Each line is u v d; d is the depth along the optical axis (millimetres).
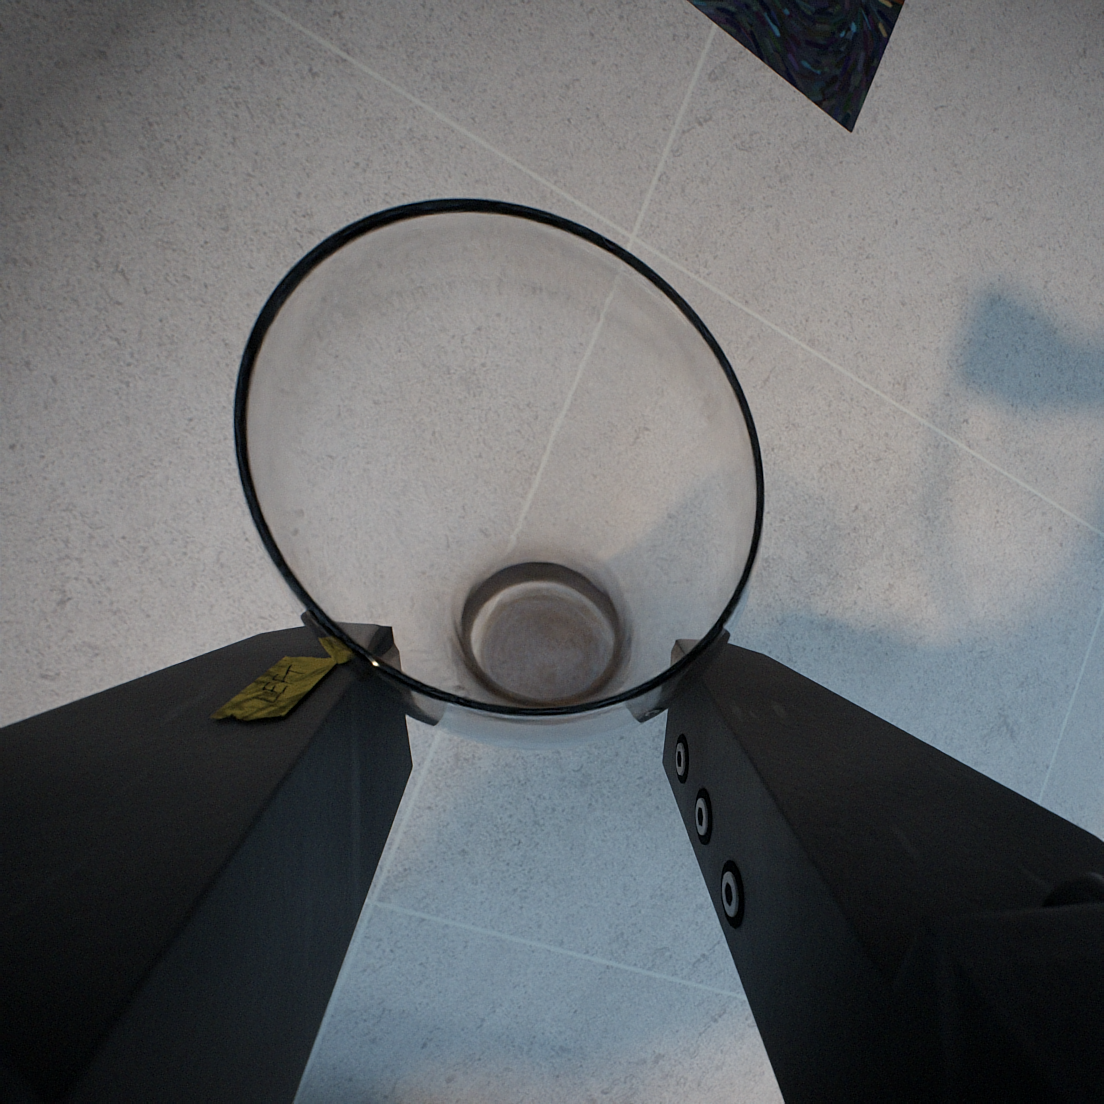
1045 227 238
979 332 231
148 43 155
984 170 229
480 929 189
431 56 174
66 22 151
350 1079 181
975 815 59
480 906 189
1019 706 245
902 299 221
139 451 159
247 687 61
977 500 235
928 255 223
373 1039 182
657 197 194
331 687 64
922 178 221
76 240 153
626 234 192
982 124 227
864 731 74
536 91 182
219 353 163
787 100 205
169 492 161
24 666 154
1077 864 54
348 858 64
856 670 223
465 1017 189
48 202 151
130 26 154
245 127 162
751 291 205
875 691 226
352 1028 180
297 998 50
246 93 162
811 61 206
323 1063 178
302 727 56
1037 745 249
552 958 196
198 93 159
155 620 162
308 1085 177
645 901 204
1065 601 250
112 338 156
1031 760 248
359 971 180
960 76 224
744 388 206
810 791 58
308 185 167
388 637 82
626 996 204
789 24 204
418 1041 186
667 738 103
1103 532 254
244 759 50
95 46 152
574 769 195
